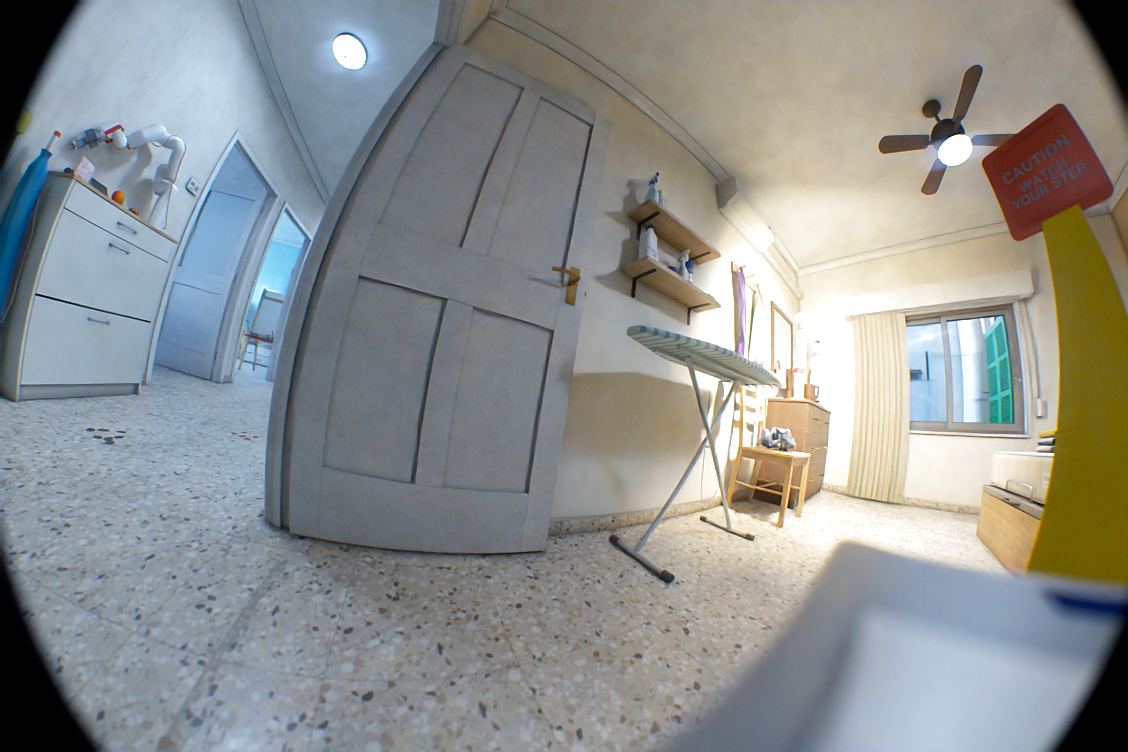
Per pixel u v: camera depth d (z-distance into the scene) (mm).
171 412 660
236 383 1771
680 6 868
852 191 1590
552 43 1201
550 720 295
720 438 1787
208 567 255
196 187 800
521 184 982
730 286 1954
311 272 631
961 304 1212
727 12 819
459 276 850
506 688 350
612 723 297
